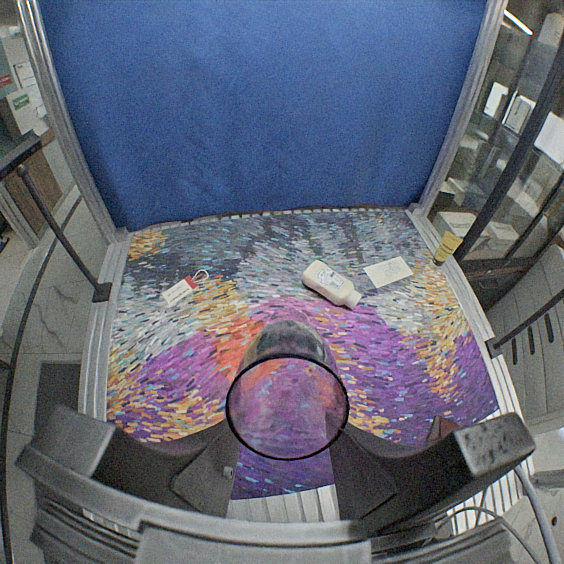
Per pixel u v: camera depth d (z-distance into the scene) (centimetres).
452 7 23.5
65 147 40.3
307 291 64.2
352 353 55.5
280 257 70.1
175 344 54.8
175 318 58.4
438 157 66.7
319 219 79.8
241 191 73.8
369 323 59.8
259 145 61.3
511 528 10.9
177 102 45.7
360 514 6.3
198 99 46.7
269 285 64.8
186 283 63.8
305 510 36.2
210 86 44.6
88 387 46.3
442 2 23.0
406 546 26.6
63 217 198.8
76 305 141.4
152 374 50.3
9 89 80.4
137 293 61.8
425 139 62.8
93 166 52.4
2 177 21.5
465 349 55.9
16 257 166.8
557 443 86.0
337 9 29.9
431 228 82.5
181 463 5.5
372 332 58.5
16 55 66.9
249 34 34.4
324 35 36.0
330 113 55.6
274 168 67.8
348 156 67.4
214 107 49.8
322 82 47.4
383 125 59.9
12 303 136.3
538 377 68.9
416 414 47.1
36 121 125.5
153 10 23.6
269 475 40.4
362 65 42.9
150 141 52.8
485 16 21.7
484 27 24.4
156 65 35.6
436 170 70.5
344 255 71.6
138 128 48.6
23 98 95.9
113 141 48.4
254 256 69.9
